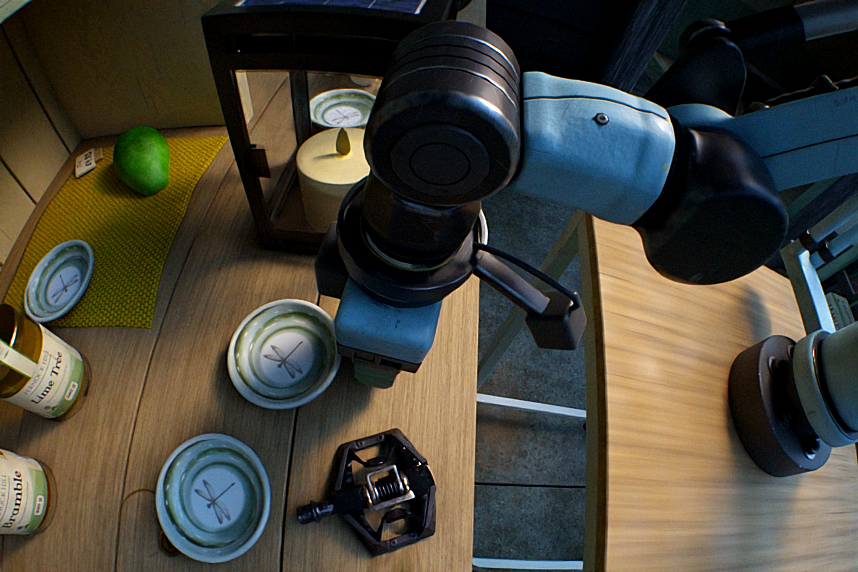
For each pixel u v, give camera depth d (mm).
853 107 75
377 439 302
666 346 366
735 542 320
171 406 271
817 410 279
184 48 253
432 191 111
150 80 275
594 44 996
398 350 193
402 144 91
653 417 336
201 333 295
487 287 1395
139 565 228
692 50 97
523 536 1160
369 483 274
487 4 897
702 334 386
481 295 1379
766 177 95
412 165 99
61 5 136
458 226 139
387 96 82
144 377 272
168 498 238
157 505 228
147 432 259
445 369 339
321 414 302
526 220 1549
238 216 335
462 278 166
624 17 847
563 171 102
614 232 398
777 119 93
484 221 174
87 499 228
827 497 375
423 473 290
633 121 93
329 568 269
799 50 2369
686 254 124
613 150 97
